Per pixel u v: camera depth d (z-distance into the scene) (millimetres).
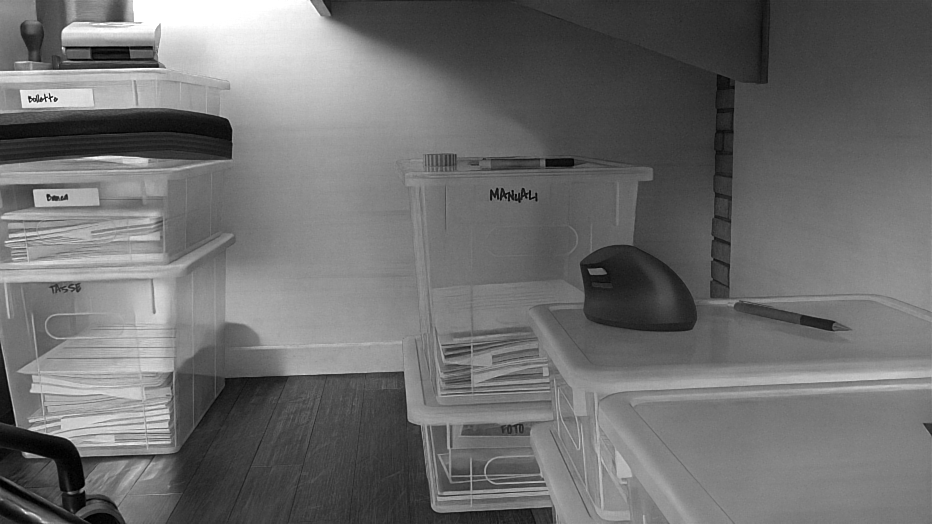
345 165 1619
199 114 574
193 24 1564
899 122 1020
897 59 1020
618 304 862
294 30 1578
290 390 1570
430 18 1591
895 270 1037
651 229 1677
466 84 1613
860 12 1097
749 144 1457
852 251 1135
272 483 1163
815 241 1236
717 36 1377
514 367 1062
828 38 1180
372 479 1171
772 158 1369
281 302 1648
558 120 1634
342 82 1597
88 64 1187
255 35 1574
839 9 1149
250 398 1528
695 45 1377
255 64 1582
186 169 1240
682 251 1687
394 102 1609
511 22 1602
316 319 1657
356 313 1661
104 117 530
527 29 1606
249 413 1448
